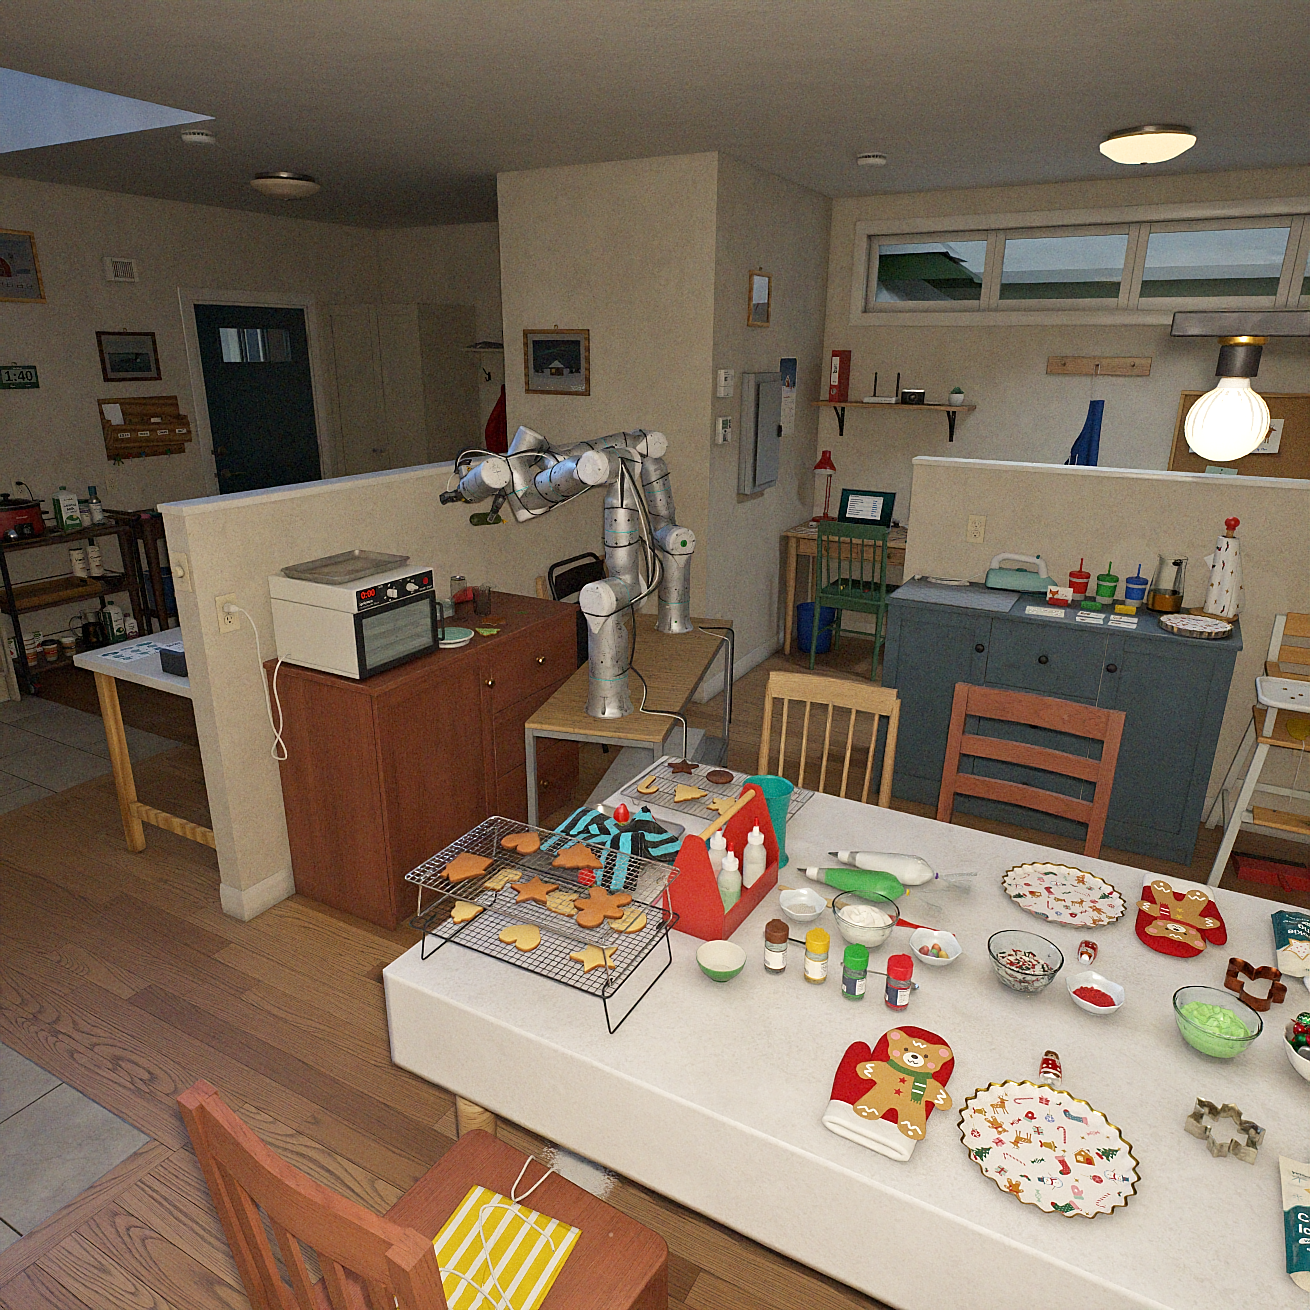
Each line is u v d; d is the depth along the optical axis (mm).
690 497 4606
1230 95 3123
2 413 4997
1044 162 4273
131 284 5484
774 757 4262
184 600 2718
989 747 2439
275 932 2970
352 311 6552
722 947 1630
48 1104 2295
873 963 1635
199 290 5851
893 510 5407
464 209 5905
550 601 3619
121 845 3476
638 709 2959
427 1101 2312
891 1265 1235
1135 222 4727
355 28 2524
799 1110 1319
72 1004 2641
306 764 2957
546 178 4512
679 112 3407
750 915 1770
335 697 2798
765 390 4726
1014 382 5157
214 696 2789
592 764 4177
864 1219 1236
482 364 6838
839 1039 1455
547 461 3353
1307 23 2430
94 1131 2217
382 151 4140
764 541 5293
